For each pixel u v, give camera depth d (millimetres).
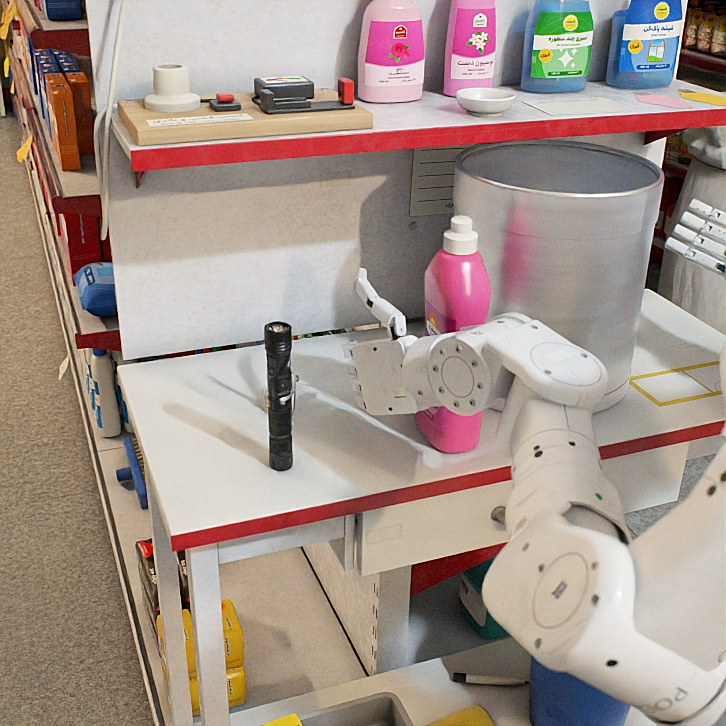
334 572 1902
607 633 552
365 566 1066
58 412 2913
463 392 880
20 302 3655
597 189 1244
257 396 1195
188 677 1491
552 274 1069
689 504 561
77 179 2275
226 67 1145
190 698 1512
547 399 810
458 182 1118
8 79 6761
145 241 1205
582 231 1041
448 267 992
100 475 2394
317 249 1298
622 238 1063
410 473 1047
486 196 1068
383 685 1660
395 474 1045
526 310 1096
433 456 1079
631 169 1194
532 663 1528
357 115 1034
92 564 2273
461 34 1170
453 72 1193
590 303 1088
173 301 1255
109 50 1087
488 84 1212
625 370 1180
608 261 1069
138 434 1112
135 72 1109
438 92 1238
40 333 3411
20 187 5003
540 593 608
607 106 1178
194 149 971
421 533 1075
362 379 1021
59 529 2392
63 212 2162
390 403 997
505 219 1061
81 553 2309
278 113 1024
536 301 1088
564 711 1487
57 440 2769
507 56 1273
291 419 1027
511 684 1656
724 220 1211
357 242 1316
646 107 1186
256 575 2039
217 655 1061
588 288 1078
